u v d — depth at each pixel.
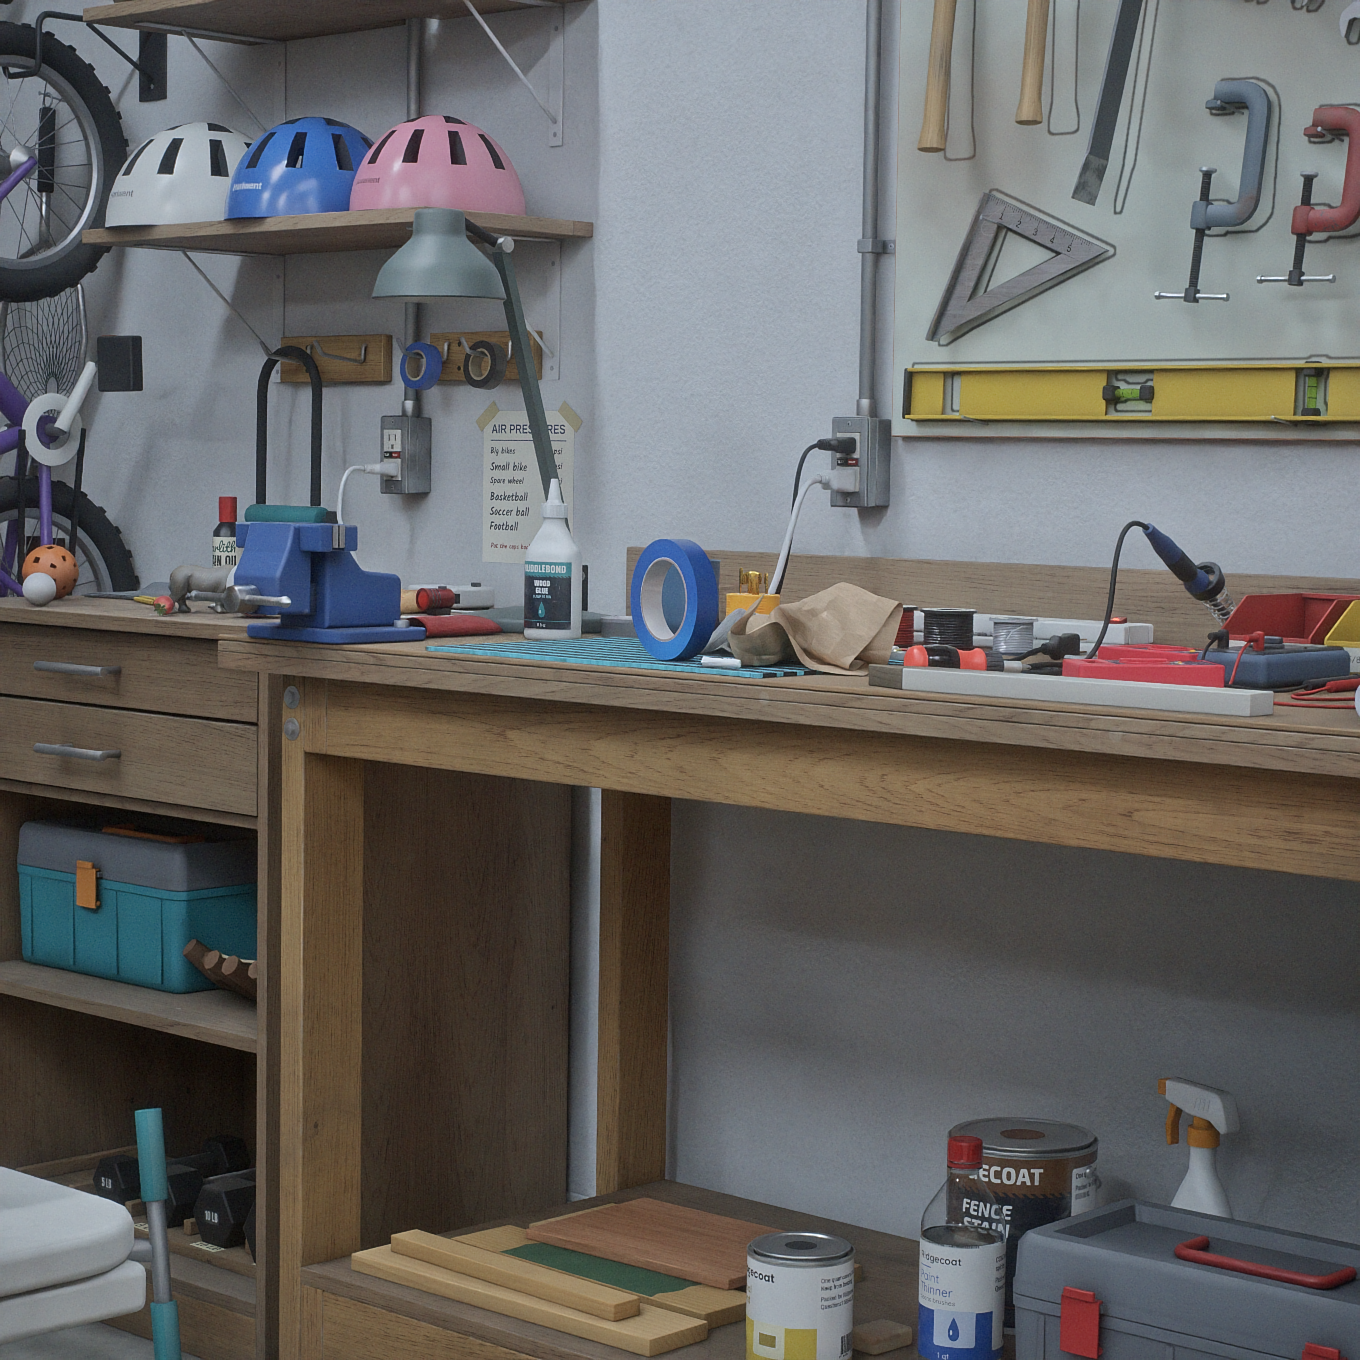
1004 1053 3.370
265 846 3.452
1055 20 3.237
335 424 4.126
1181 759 2.386
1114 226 3.196
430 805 3.634
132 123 4.416
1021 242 3.282
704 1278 3.156
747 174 3.580
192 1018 3.597
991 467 3.347
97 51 4.469
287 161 3.766
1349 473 3.032
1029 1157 3.041
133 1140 4.155
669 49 3.659
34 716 3.762
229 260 4.272
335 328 4.117
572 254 3.791
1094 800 2.507
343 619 3.148
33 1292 1.338
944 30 3.288
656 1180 3.684
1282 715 2.397
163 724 3.577
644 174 3.698
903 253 3.397
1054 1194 3.048
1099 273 3.212
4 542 4.693
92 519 4.367
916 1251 3.375
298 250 4.094
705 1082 3.693
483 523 3.926
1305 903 3.090
